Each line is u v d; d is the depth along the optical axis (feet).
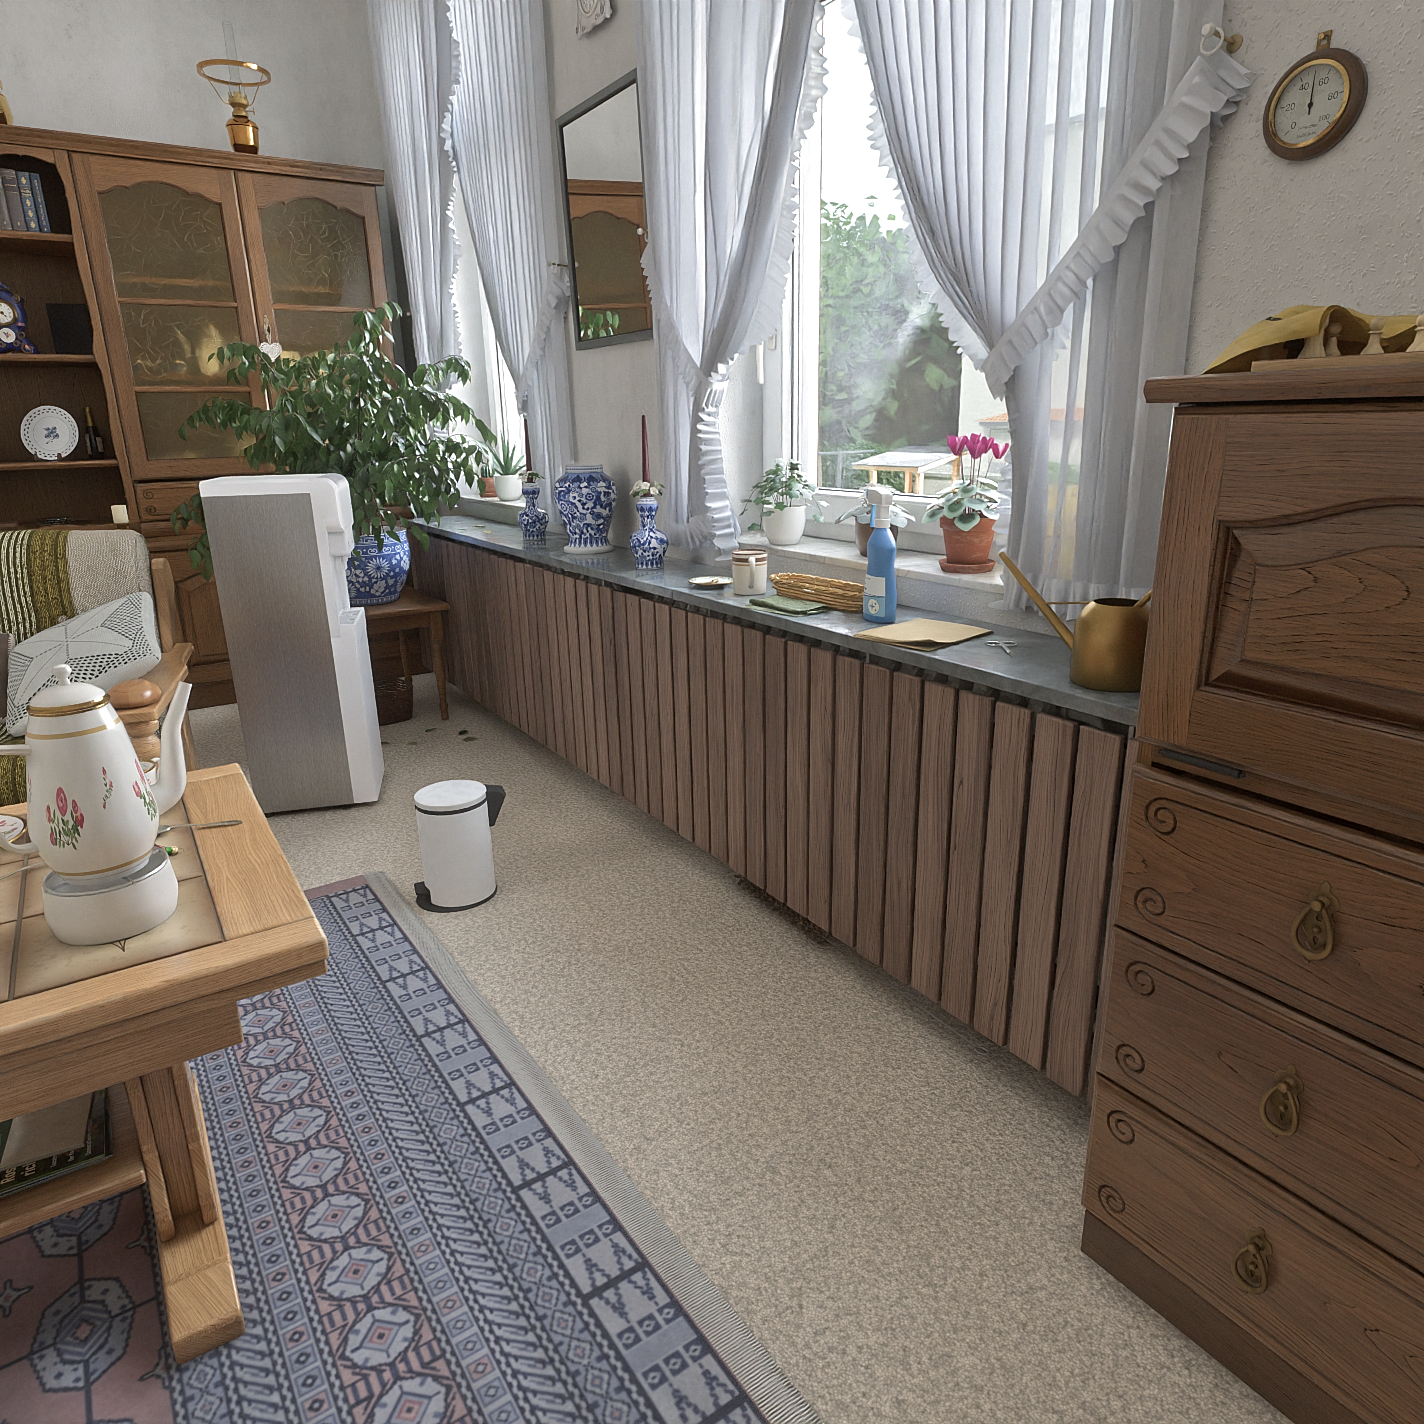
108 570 8.347
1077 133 4.778
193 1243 4.167
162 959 3.418
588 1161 4.893
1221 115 4.266
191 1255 4.114
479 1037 5.897
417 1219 4.553
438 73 10.910
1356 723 2.909
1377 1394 3.217
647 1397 3.702
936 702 5.237
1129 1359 3.838
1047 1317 4.024
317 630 8.948
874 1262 4.301
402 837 8.845
